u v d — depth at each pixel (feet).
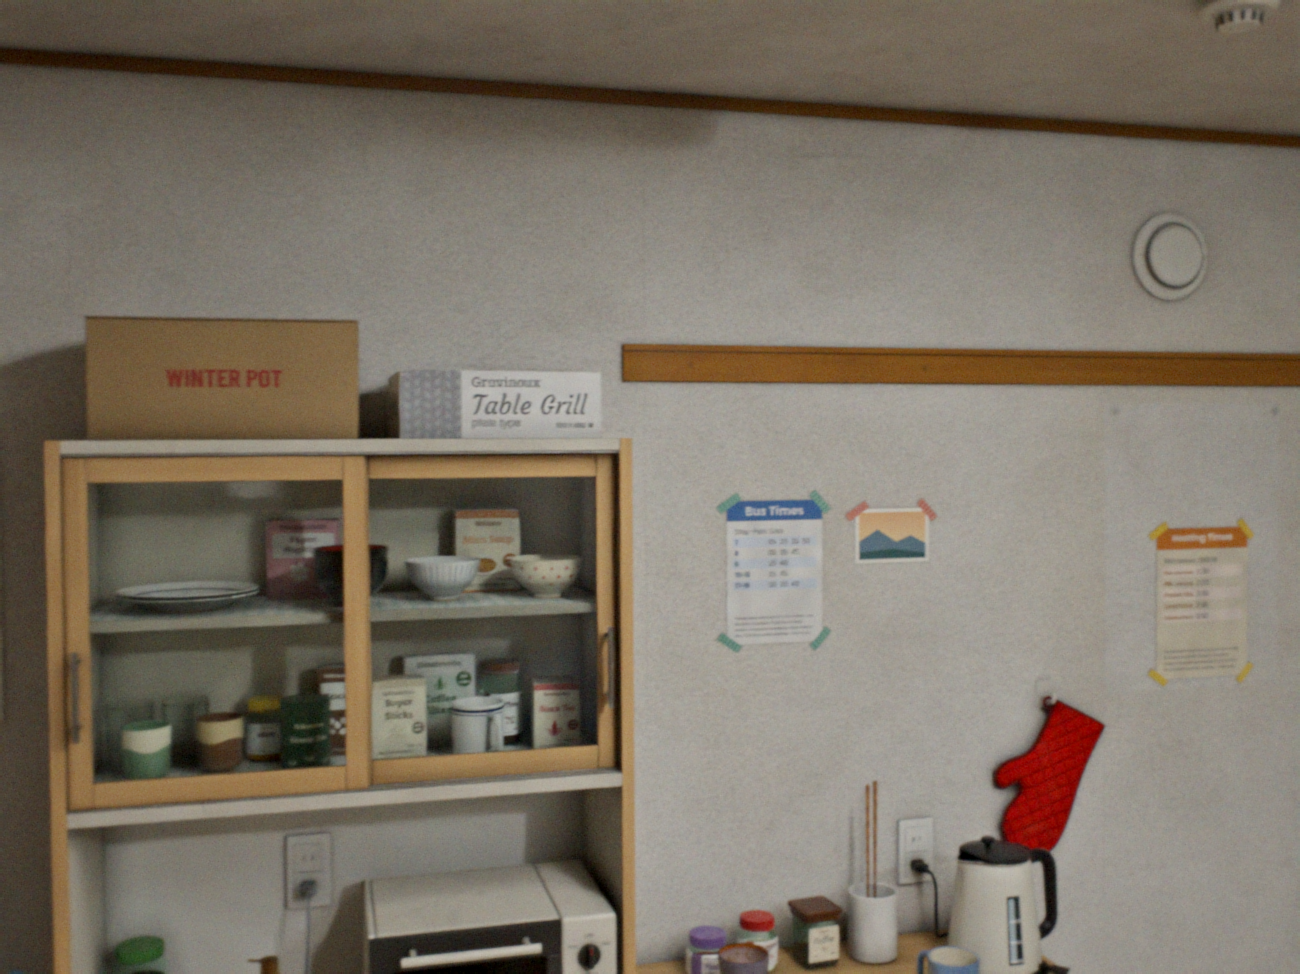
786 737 7.486
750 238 7.350
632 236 7.168
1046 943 7.976
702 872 7.372
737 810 7.418
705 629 7.339
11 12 5.784
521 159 6.994
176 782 5.662
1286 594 8.378
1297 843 8.451
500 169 6.966
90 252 6.438
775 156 7.377
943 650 7.738
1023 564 7.866
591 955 6.044
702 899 7.376
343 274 6.763
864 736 7.616
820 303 7.473
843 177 7.490
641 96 7.131
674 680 7.298
